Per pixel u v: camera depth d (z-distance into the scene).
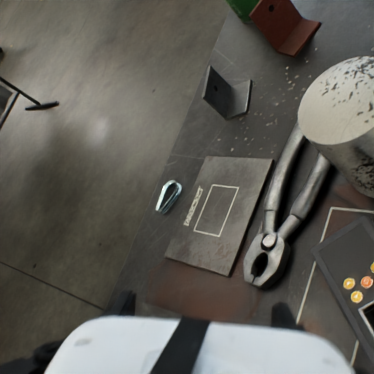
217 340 0.154
